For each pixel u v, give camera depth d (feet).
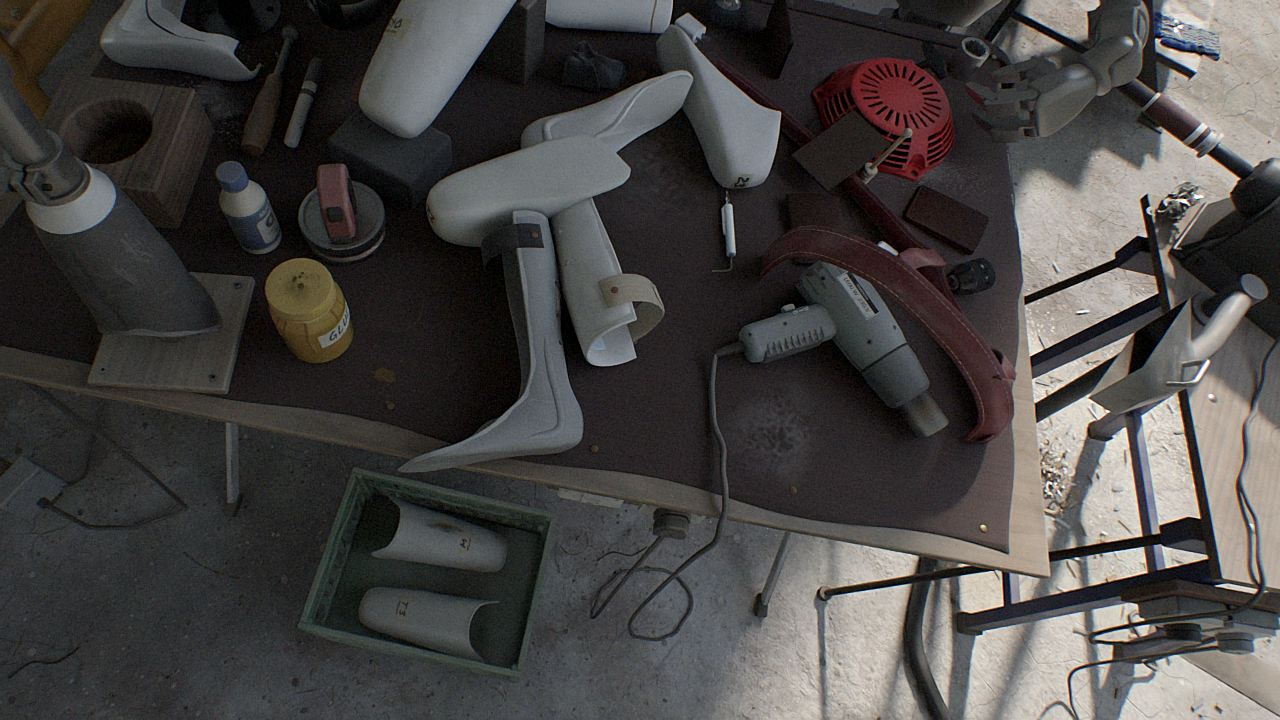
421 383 2.798
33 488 4.585
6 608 4.777
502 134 3.332
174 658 4.790
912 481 2.888
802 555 5.612
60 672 4.670
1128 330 4.794
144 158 2.762
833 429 2.936
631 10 3.522
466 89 3.412
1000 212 3.522
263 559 5.112
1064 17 8.725
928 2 4.061
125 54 3.136
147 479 5.229
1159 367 3.095
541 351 2.704
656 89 3.210
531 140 3.120
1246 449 3.450
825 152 3.384
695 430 2.861
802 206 3.316
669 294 3.097
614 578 5.337
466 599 4.908
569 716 4.955
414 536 4.946
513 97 3.429
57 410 5.342
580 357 2.926
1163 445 6.404
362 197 2.952
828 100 3.599
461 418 2.762
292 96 3.273
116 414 5.387
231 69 3.171
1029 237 7.214
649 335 3.006
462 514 5.315
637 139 3.419
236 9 3.343
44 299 2.742
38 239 2.838
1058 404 4.785
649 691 5.082
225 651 4.846
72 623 4.793
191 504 5.199
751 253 3.236
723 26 3.805
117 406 5.412
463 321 2.924
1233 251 3.698
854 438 2.933
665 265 3.154
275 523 5.221
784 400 2.963
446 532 4.998
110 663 4.729
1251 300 3.537
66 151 1.904
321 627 4.410
